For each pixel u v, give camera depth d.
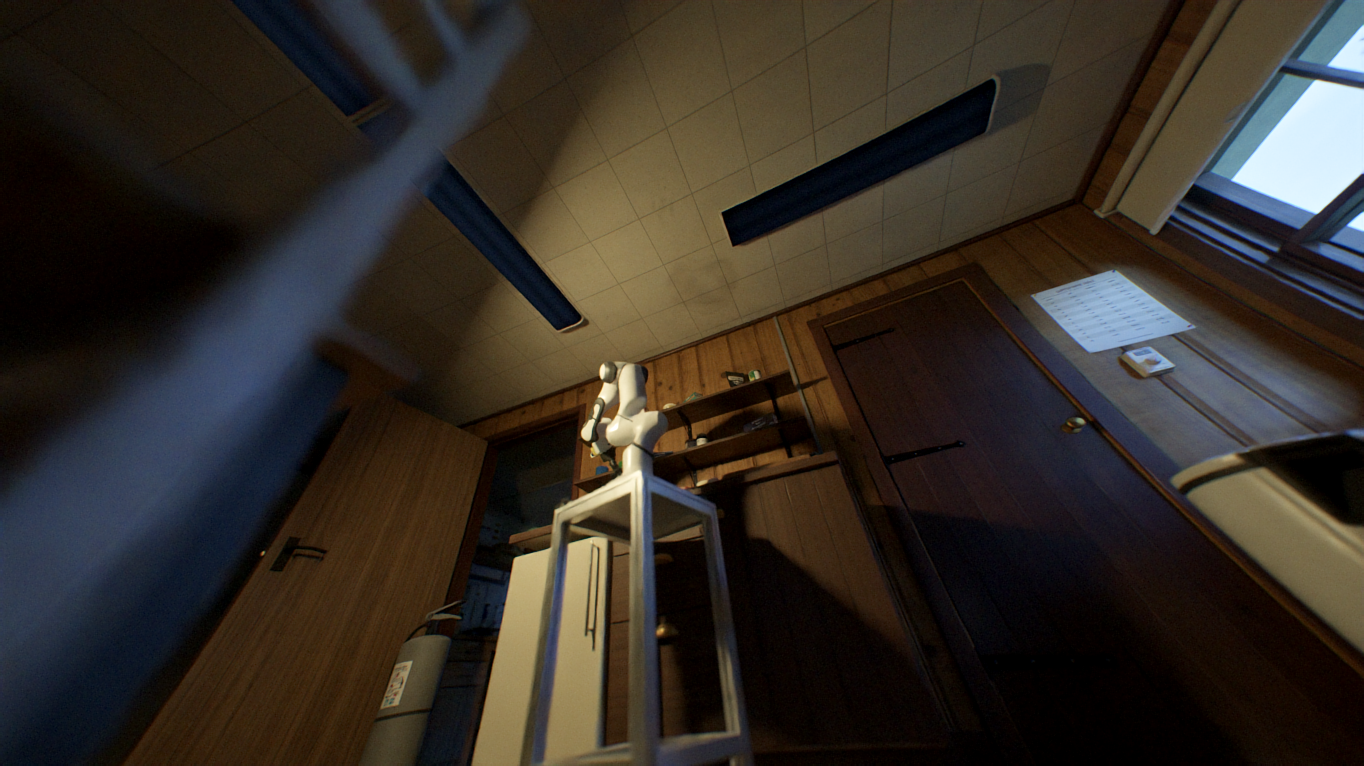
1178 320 1.840
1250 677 1.312
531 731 1.001
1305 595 1.161
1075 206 2.320
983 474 1.776
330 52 1.546
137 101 1.718
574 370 3.035
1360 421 1.521
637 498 1.139
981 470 1.787
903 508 1.798
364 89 1.620
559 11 1.536
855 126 1.905
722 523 1.534
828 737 1.116
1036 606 1.508
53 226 0.232
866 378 2.230
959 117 1.869
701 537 1.536
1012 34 1.741
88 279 0.254
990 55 1.780
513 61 1.628
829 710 1.141
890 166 1.991
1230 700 1.302
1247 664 1.324
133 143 1.817
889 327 2.352
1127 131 2.014
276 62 1.624
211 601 2.725
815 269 2.499
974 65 1.796
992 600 1.555
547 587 1.194
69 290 0.259
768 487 1.540
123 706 0.437
